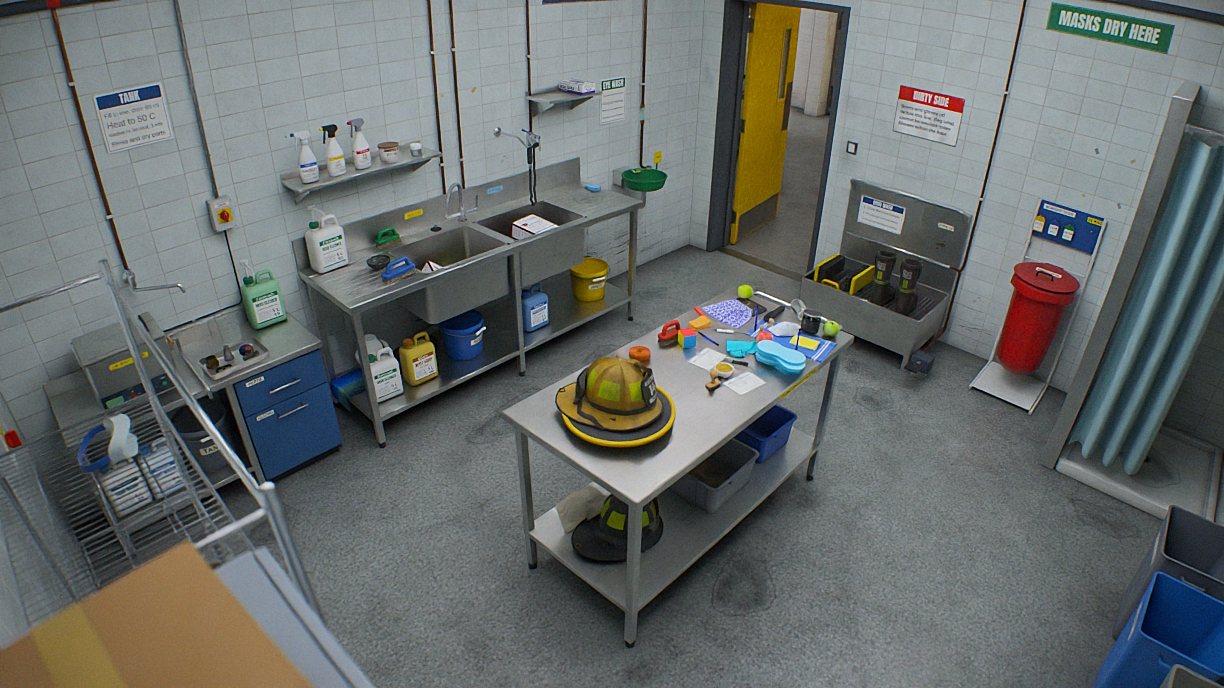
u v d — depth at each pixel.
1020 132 3.996
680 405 2.695
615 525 2.824
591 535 2.875
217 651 0.517
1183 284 2.883
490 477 3.591
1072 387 3.465
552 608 2.898
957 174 4.383
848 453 3.826
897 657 2.694
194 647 0.518
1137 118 3.494
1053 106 3.799
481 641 2.737
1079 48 3.570
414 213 4.008
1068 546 3.198
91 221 2.728
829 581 3.049
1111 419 3.458
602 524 2.852
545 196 4.615
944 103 4.255
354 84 3.443
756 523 3.360
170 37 2.694
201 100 2.903
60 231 2.641
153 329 2.832
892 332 4.489
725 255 6.076
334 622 2.765
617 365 2.466
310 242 3.473
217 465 3.234
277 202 3.378
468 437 3.864
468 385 4.294
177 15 2.657
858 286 4.744
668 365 2.934
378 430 3.684
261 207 3.323
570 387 2.673
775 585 3.030
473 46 3.881
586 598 2.951
